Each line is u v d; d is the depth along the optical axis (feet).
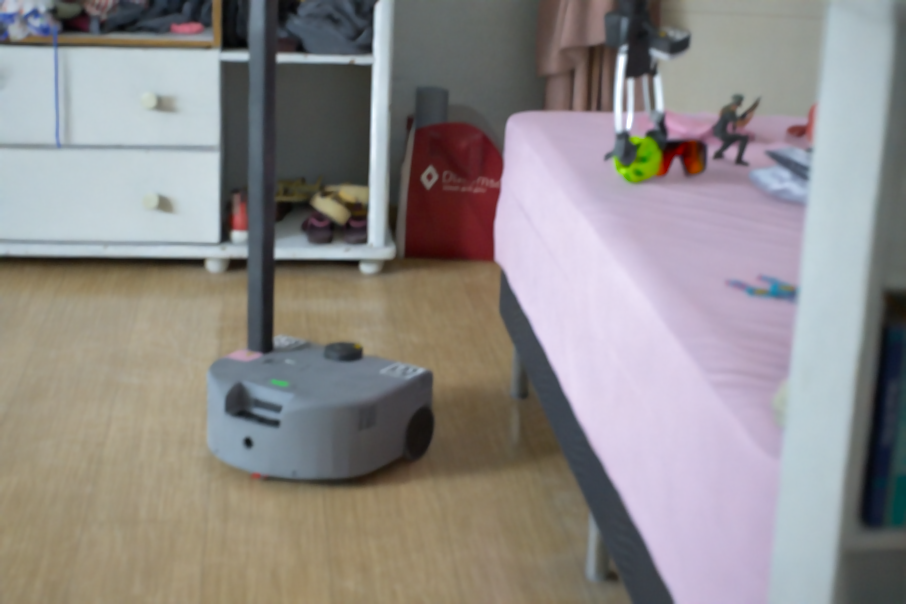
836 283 4.623
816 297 4.787
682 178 9.092
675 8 14.533
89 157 13.337
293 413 9.350
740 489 5.489
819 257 4.765
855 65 4.489
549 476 9.864
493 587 8.433
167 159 13.403
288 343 10.352
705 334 6.370
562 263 8.769
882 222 4.360
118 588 8.257
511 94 15.211
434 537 8.979
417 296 13.350
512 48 15.094
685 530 6.204
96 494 9.347
